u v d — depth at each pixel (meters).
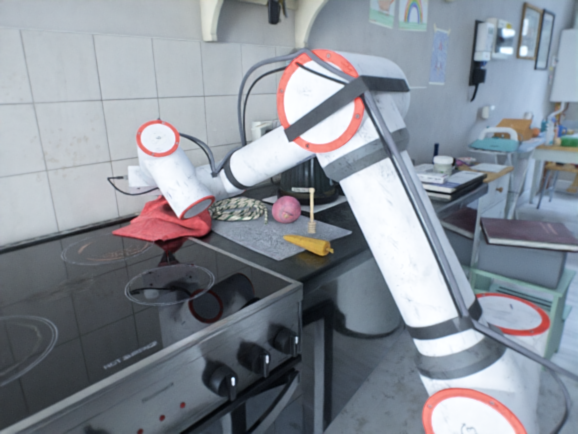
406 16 1.966
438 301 0.469
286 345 0.679
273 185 1.475
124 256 0.836
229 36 1.256
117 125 1.052
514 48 3.216
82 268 0.783
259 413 0.693
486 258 1.720
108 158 1.052
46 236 0.937
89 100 0.991
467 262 1.512
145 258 0.824
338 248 0.897
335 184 1.240
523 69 3.493
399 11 1.914
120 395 0.485
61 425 0.439
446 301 0.468
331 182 1.215
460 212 1.353
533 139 2.923
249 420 0.677
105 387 0.469
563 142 3.283
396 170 0.426
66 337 0.564
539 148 3.372
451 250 0.488
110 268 0.781
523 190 4.313
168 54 1.115
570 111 4.638
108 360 0.515
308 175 1.176
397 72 0.536
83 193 1.023
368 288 0.991
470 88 2.718
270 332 0.675
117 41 1.010
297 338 0.680
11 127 0.883
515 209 3.136
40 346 0.545
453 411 0.472
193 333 0.570
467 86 2.675
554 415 0.678
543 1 3.544
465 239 1.444
